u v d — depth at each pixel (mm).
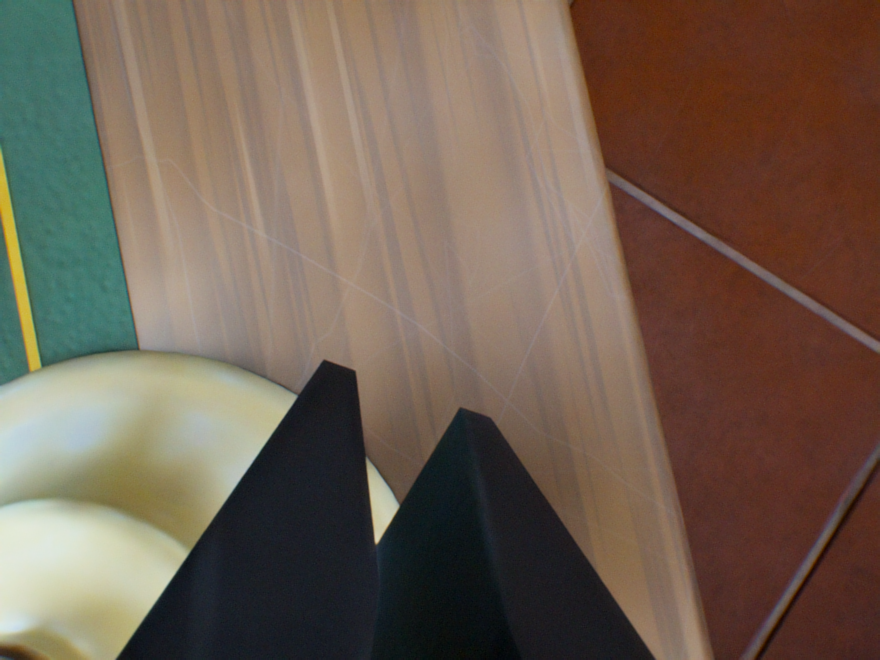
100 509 185
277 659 53
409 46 242
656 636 233
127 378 231
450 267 239
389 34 243
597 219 239
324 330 239
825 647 985
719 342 1004
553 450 236
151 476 207
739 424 999
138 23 244
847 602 987
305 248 240
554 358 237
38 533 183
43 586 179
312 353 239
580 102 241
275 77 242
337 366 72
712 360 1003
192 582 54
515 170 240
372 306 239
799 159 1013
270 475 62
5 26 244
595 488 235
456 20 242
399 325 238
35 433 224
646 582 234
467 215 240
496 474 70
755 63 1020
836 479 994
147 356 235
